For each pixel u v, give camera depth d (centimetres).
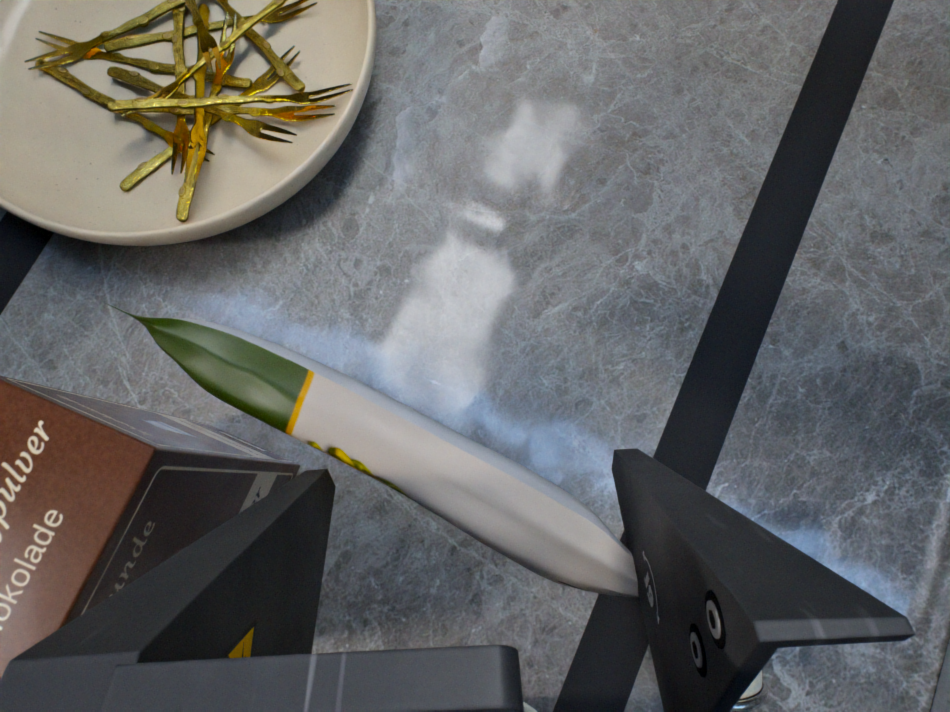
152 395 41.9
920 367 42.3
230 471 29.0
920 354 42.5
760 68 47.2
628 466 15.7
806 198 44.9
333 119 44.2
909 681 38.1
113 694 7.9
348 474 40.8
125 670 8.1
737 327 42.9
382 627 38.8
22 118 44.8
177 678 7.9
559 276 43.7
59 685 8.5
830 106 46.5
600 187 45.2
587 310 43.2
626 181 45.3
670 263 43.9
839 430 41.4
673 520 11.8
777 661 38.4
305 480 17.0
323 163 40.6
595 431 41.4
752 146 45.9
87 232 38.1
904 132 46.1
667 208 44.8
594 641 38.6
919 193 45.0
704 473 40.8
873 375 42.2
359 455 17.4
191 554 12.2
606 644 38.5
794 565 9.6
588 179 45.3
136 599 10.4
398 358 42.5
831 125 46.2
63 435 21.5
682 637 11.7
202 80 43.5
